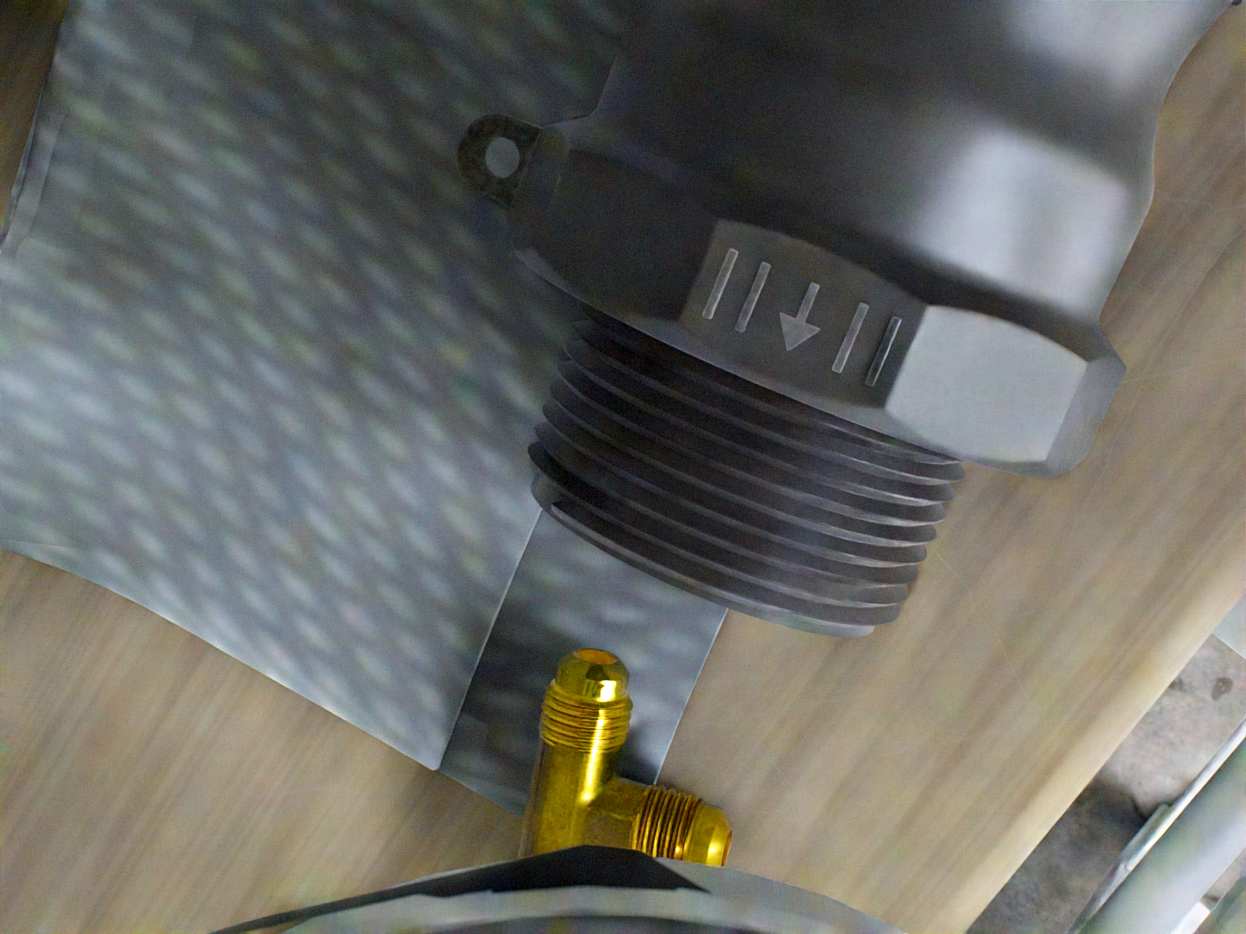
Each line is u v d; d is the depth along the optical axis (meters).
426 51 0.257
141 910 0.292
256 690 0.281
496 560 0.260
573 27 0.249
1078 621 0.236
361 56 0.261
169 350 0.275
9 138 0.287
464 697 0.266
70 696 0.293
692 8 0.190
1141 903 0.336
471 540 0.262
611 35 0.247
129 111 0.266
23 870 0.300
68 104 0.266
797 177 0.183
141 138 0.267
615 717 0.248
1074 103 0.185
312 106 0.264
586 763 0.249
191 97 0.265
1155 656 0.233
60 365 0.276
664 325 0.184
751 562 0.196
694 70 0.188
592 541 0.200
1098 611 0.235
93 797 0.294
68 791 0.295
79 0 0.263
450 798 0.271
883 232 0.183
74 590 0.291
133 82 0.265
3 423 0.277
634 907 0.111
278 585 0.273
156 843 0.290
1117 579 0.233
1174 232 0.227
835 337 0.181
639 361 0.197
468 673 0.263
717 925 0.110
